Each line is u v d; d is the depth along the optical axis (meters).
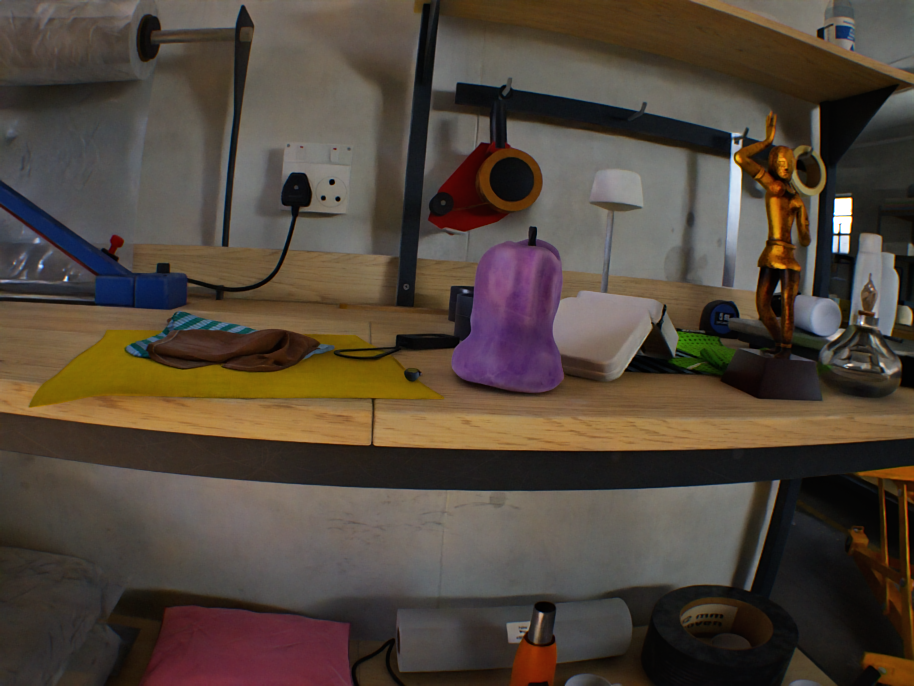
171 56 0.939
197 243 1.004
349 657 0.977
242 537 1.097
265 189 1.010
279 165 1.007
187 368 0.419
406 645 0.960
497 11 0.952
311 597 1.138
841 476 2.366
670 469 0.451
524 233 1.094
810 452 0.475
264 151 0.999
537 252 0.439
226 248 0.981
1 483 0.995
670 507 1.234
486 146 0.994
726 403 0.460
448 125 1.043
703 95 1.108
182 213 0.991
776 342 0.529
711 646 0.940
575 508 1.196
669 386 0.517
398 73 1.014
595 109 1.031
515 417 0.384
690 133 1.066
